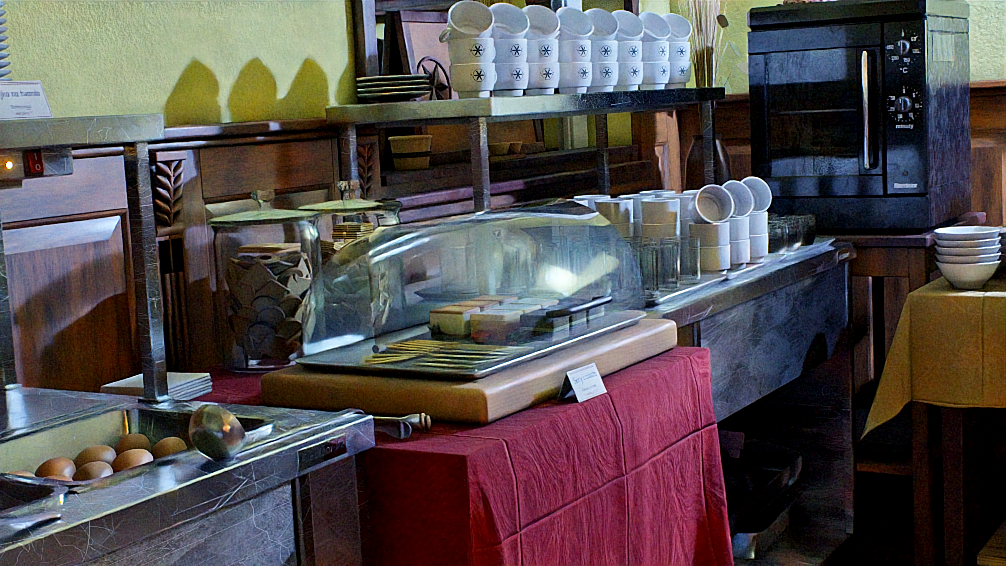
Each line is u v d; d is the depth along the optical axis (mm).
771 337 2938
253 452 1589
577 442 1943
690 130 4286
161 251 2452
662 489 2180
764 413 3532
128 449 1755
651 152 4137
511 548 1796
